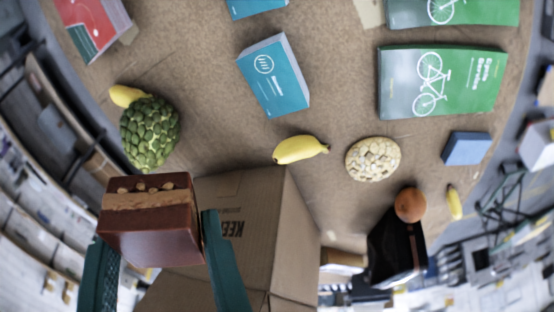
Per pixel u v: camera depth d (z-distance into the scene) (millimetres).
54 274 1027
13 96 845
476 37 154
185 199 92
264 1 158
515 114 942
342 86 251
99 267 65
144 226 76
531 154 854
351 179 386
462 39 164
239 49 231
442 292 3617
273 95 234
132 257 91
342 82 247
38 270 929
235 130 330
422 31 176
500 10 106
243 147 357
